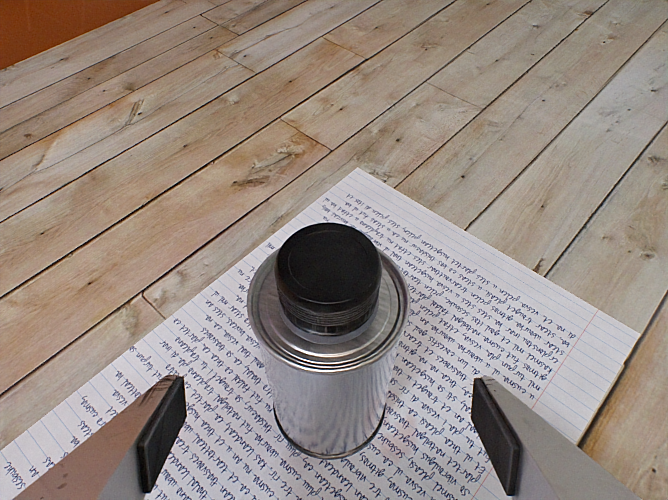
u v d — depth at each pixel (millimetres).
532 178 363
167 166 374
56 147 389
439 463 242
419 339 283
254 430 253
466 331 286
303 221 339
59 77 447
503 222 337
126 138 395
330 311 155
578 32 484
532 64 452
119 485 108
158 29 497
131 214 345
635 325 288
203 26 500
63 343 285
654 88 427
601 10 509
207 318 293
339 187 359
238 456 245
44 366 276
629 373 270
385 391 213
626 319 290
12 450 248
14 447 249
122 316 295
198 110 416
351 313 158
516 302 298
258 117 410
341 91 431
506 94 425
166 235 333
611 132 393
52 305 300
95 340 285
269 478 239
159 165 375
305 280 159
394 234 331
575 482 102
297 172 369
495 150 382
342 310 155
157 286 308
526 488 113
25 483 239
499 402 133
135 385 268
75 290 307
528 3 521
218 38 485
